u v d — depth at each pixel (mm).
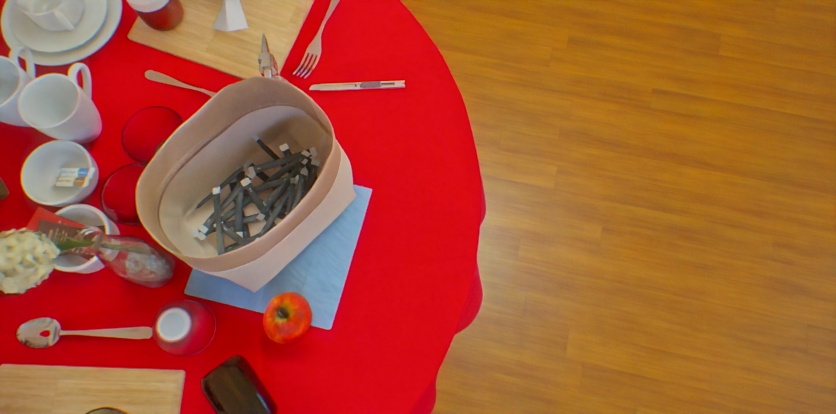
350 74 1011
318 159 957
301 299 854
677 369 1607
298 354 880
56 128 876
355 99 998
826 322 1644
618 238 1707
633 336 1631
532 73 1856
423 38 1031
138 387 856
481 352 1617
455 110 992
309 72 1001
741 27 1902
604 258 1691
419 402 873
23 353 881
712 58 1871
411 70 1013
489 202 1737
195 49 1009
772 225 1720
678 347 1623
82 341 886
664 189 1749
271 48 1010
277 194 908
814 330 1637
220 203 905
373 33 1033
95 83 1004
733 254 1696
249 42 1013
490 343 1623
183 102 995
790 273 1681
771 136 1797
